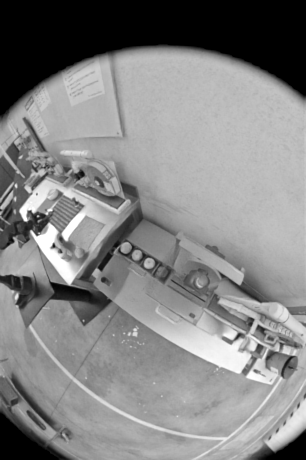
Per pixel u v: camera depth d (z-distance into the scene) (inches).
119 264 28.01
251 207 13.86
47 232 24.49
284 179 7.65
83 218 25.20
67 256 20.95
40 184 32.79
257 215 14.16
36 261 23.93
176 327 24.46
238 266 27.72
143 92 5.72
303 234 10.23
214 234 24.14
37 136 15.89
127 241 27.34
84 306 51.82
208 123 7.55
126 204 25.31
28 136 12.99
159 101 6.71
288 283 19.01
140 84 4.57
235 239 21.32
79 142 17.19
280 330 11.61
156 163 16.54
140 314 25.13
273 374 18.09
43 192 29.60
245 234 18.65
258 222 14.94
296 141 3.49
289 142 4.14
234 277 12.85
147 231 30.32
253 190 11.65
